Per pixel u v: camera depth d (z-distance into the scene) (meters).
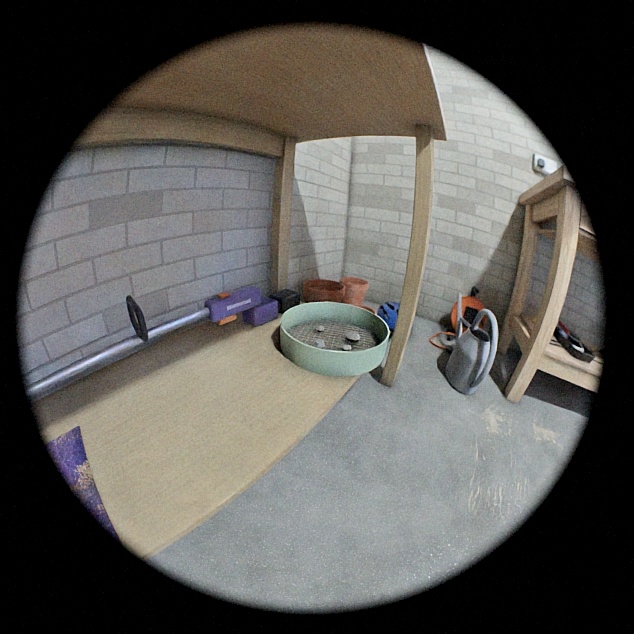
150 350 0.511
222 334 0.631
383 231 1.255
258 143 0.559
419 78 0.191
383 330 0.624
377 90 0.273
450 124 0.730
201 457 0.276
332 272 1.402
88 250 0.334
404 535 0.260
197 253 0.645
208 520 0.274
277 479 0.404
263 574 0.186
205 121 0.384
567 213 0.287
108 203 0.338
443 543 0.216
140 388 0.379
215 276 0.734
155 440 0.277
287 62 0.198
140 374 0.418
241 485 0.246
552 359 0.456
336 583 0.175
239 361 0.524
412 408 0.621
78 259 0.314
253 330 0.667
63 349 0.312
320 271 1.285
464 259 1.018
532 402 0.544
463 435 0.492
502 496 0.267
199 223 0.611
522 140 0.499
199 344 0.571
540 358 0.480
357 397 0.672
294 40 0.137
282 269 0.859
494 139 0.613
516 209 0.713
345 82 0.262
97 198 0.303
